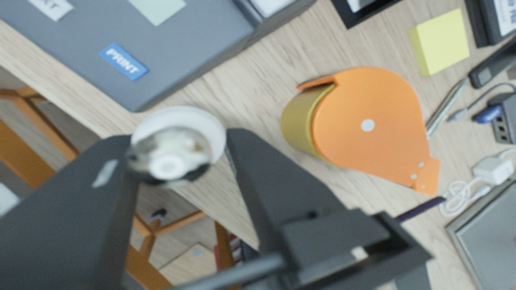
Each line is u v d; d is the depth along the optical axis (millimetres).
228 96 162
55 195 58
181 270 968
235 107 166
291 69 174
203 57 113
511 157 315
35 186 143
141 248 637
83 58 105
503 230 312
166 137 52
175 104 152
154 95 117
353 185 224
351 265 67
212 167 170
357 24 171
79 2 96
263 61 166
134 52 107
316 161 202
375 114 139
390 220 67
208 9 105
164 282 209
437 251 303
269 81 170
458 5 219
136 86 114
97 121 139
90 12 99
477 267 310
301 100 155
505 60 250
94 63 107
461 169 280
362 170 145
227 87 161
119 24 102
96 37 103
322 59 182
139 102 117
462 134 265
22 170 141
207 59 114
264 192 71
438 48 210
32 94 536
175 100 151
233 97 164
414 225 273
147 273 194
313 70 181
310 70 180
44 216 52
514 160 319
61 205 56
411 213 254
